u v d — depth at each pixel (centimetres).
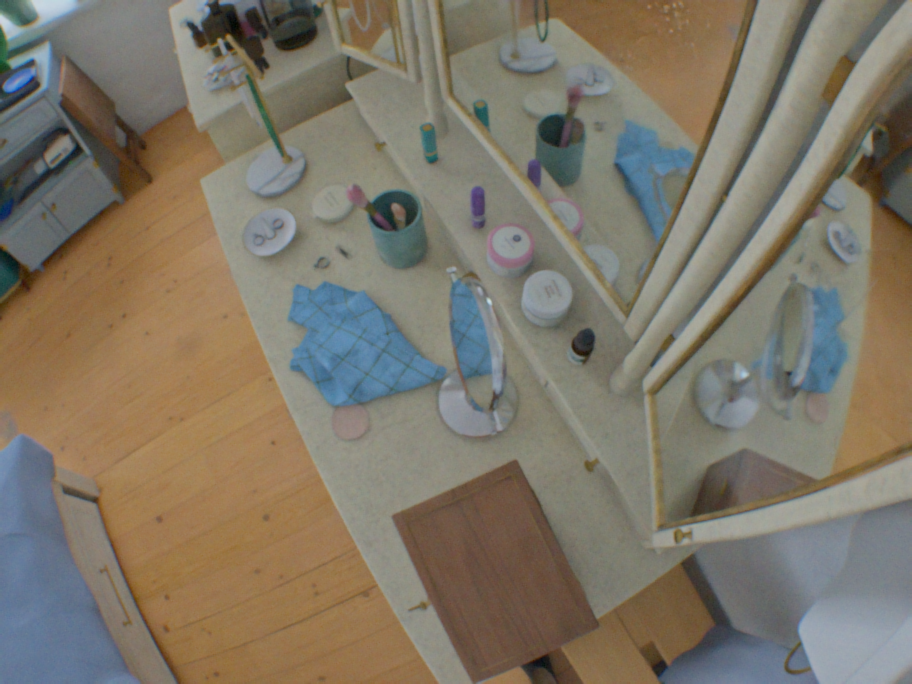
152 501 148.4
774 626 69.0
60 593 93.2
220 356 164.8
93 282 178.7
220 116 92.5
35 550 94.0
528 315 71.3
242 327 168.0
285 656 131.6
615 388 67.9
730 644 63.6
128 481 150.7
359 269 86.4
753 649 55.1
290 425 156.1
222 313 170.2
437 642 66.3
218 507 147.8
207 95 94.2
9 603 83.8
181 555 142.3
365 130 97.2
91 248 184.9
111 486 150.0
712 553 84.6
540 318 69.9
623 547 69.8
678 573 91.2
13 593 84.7
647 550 69.4
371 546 71.4
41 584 89.7
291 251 88.3
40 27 126.8
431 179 81.8
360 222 89.6
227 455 153.4
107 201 180.2
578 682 126.7
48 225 164.1
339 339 80.3
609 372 69.9
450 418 75.9
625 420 67.6
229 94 93.5
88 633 92.6
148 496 149.0
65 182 155.5
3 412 160.5
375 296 84.6
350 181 92.9
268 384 160.9
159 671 118.3
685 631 86.8
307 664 130.8
